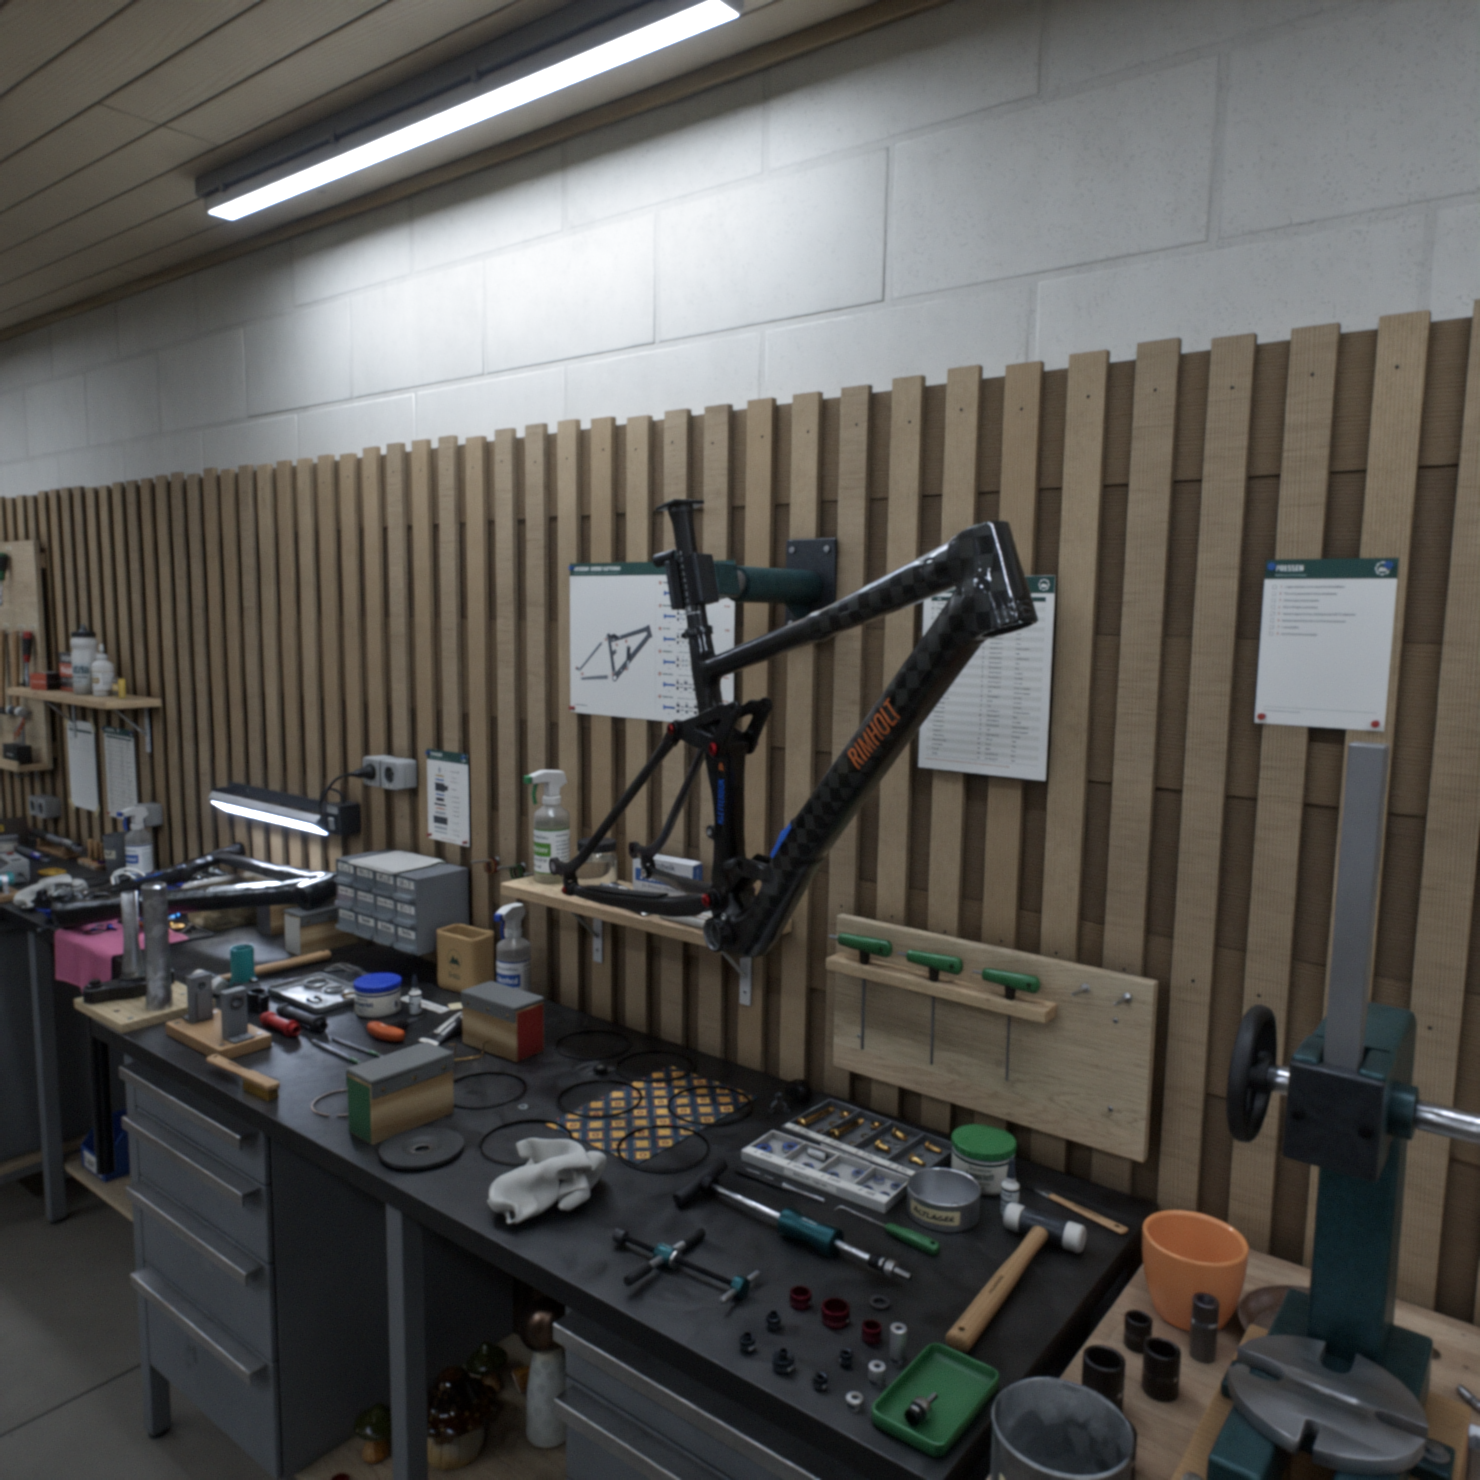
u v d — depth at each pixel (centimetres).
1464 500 128.2
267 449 295.2
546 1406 207.6
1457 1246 136.9
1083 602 156.9
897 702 124.7
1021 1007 159.2
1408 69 132.7
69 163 241.9
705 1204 155.3
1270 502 142.5
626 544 210.2
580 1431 139.9
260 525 290.1
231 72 199.3
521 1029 202.9
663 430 204.1
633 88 203.0
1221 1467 91.1
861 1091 190.0
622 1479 140.9
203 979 213.4
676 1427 134.0
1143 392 149.3
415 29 183.4
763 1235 147.8
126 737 349.8
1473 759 129.9
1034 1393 108.0
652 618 207.7
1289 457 139.1
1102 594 156.9
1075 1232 144.1
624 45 172.7
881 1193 157.4
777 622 192.3
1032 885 167.3
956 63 167.4
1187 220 149.3
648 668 209.4
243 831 309.6
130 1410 240.8
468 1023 209.7
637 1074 198.3
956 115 168.2
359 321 265.2
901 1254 143.9
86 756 369.6
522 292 229.8
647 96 202.7
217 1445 231.1
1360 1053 88.5
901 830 178.5
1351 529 137.2
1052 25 158.1
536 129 221.0
